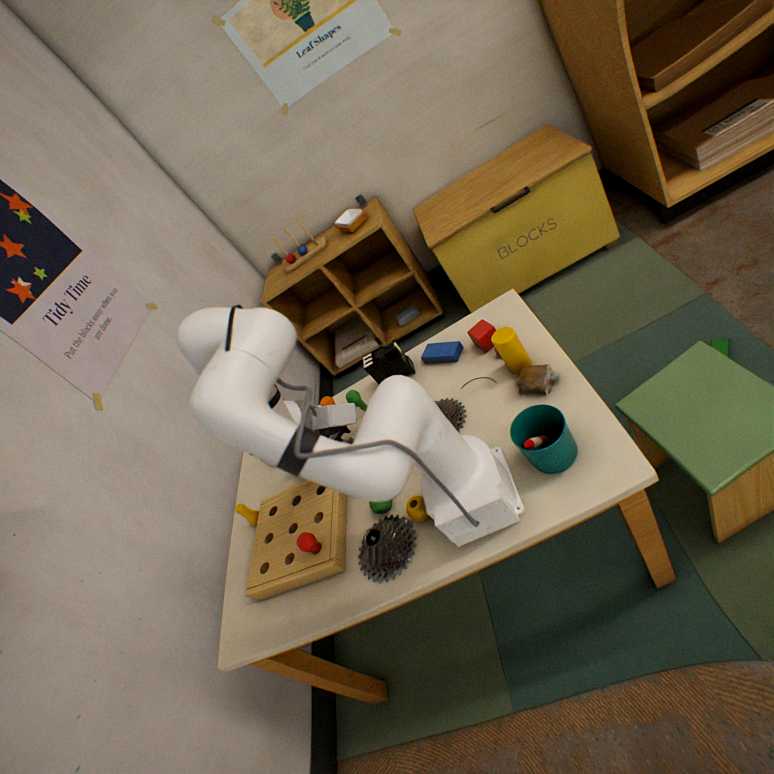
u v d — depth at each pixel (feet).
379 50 5.204
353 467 1.676
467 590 3.817
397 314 6.971
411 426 1.847
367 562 2.510
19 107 3.990
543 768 2.749
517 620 3.430
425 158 6.055
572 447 2.225
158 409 3.763
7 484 2.409
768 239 4.362
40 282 3.247
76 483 2.786
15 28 4.629
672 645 2.762
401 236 6.531
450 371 3.221
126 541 2.901
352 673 3.330
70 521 2.620
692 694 2.618
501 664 3.265
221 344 1.825
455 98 5.625
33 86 4.304
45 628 2.260
